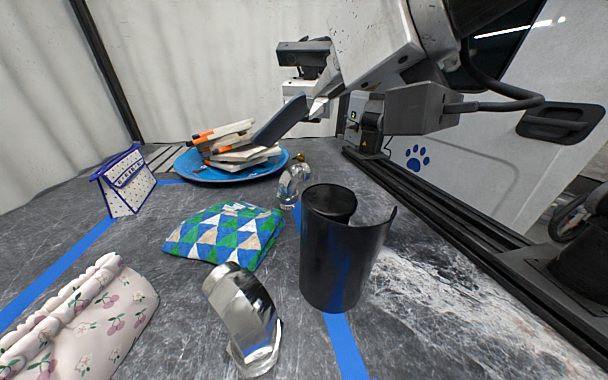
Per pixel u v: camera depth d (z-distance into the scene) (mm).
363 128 659
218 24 720
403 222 411
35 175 472
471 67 135
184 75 779
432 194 457
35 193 466
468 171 994
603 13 594
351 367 197
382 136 668
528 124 750
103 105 687
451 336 224
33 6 502
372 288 275
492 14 110
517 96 106
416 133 107
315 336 220
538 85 725
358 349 211
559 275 240
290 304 252
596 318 205
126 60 718
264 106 904
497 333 228
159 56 739
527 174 769
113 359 184
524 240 318
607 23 587
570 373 198
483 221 361
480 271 306
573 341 218
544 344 220
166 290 264
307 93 326
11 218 387
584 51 628
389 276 293
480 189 947
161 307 244
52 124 528
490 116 873
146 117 826
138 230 367
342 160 742
